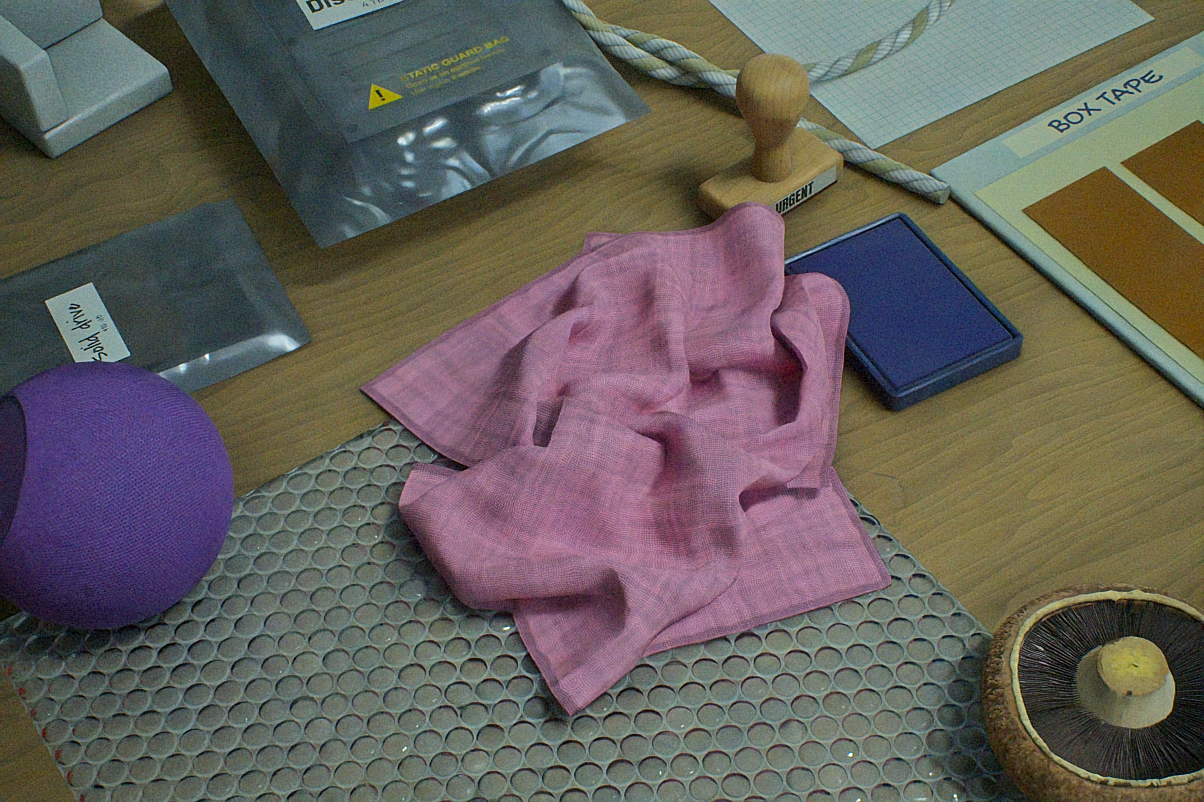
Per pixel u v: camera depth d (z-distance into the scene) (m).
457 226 0.842
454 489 0.706
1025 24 0.915
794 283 0.773
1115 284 0.790
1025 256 0.808
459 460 0.741
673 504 0.703
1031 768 0.613
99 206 0.863
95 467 0.649
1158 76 0.878
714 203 0.823
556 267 0.820
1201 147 0.843
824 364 0.747
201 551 0.679
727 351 0.750
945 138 0.864
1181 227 0.810
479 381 0.771
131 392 0.670
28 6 0.894
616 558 0.706
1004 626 0.653
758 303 0.765
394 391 0.775
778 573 0.703
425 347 0.792
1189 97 0.867
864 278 0.793
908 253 0.802
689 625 0.690
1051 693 0.636
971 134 0.865
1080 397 0.758
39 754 0.672
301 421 0.770
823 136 0.856
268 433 0.767
